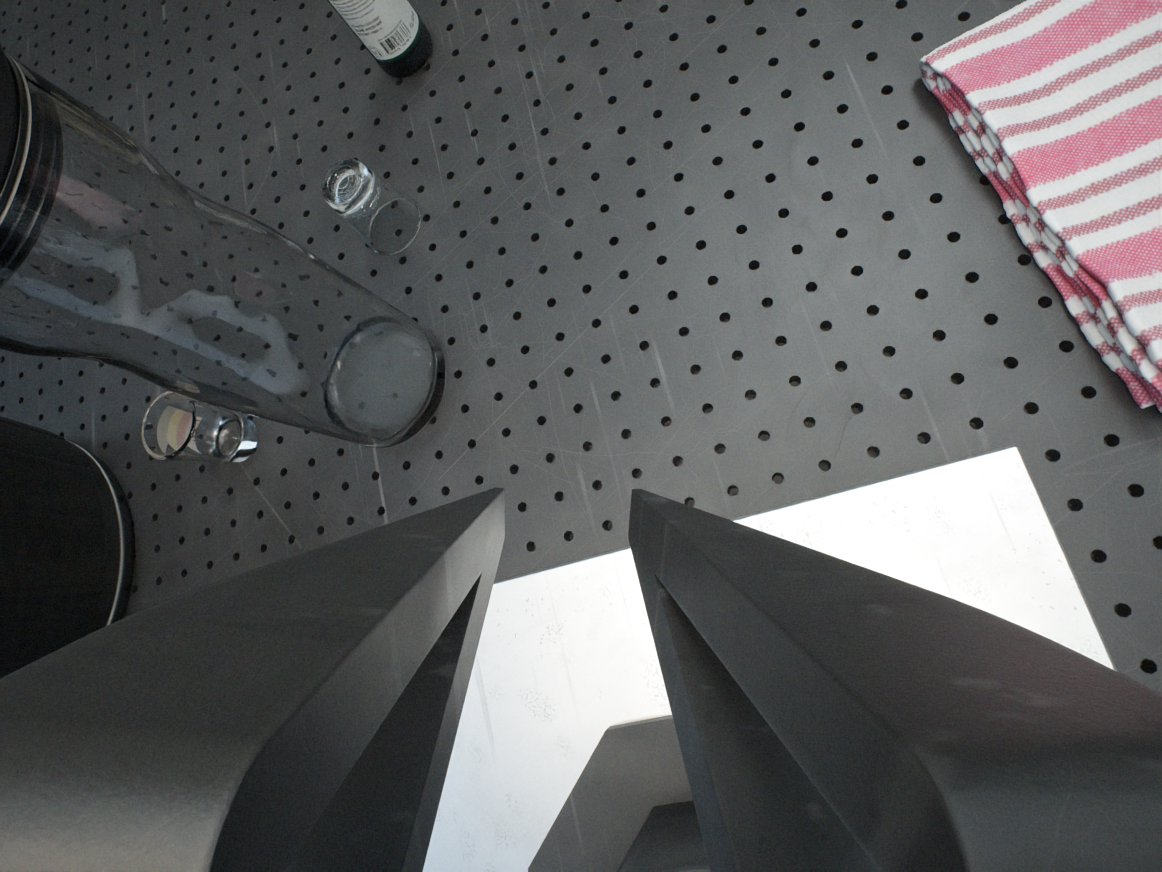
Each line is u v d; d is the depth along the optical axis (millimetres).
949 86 338
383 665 52
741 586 59
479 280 430
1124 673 282
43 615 412
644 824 296
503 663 364
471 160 450
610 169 412
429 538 73
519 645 363
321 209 489
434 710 74
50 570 415
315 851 62
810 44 386
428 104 473
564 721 347
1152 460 292
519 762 351
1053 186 310
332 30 521
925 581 303
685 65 411
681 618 85
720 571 64
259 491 459
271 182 512
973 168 340
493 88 456
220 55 561
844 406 340
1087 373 306
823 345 349
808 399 346
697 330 374
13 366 578
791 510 329
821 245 359
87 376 542
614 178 410
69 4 657
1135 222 301
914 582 305
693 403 367
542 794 344
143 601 476
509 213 432
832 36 379
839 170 363
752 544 73
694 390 368
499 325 418
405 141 474
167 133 566
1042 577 289
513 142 441
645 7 426
